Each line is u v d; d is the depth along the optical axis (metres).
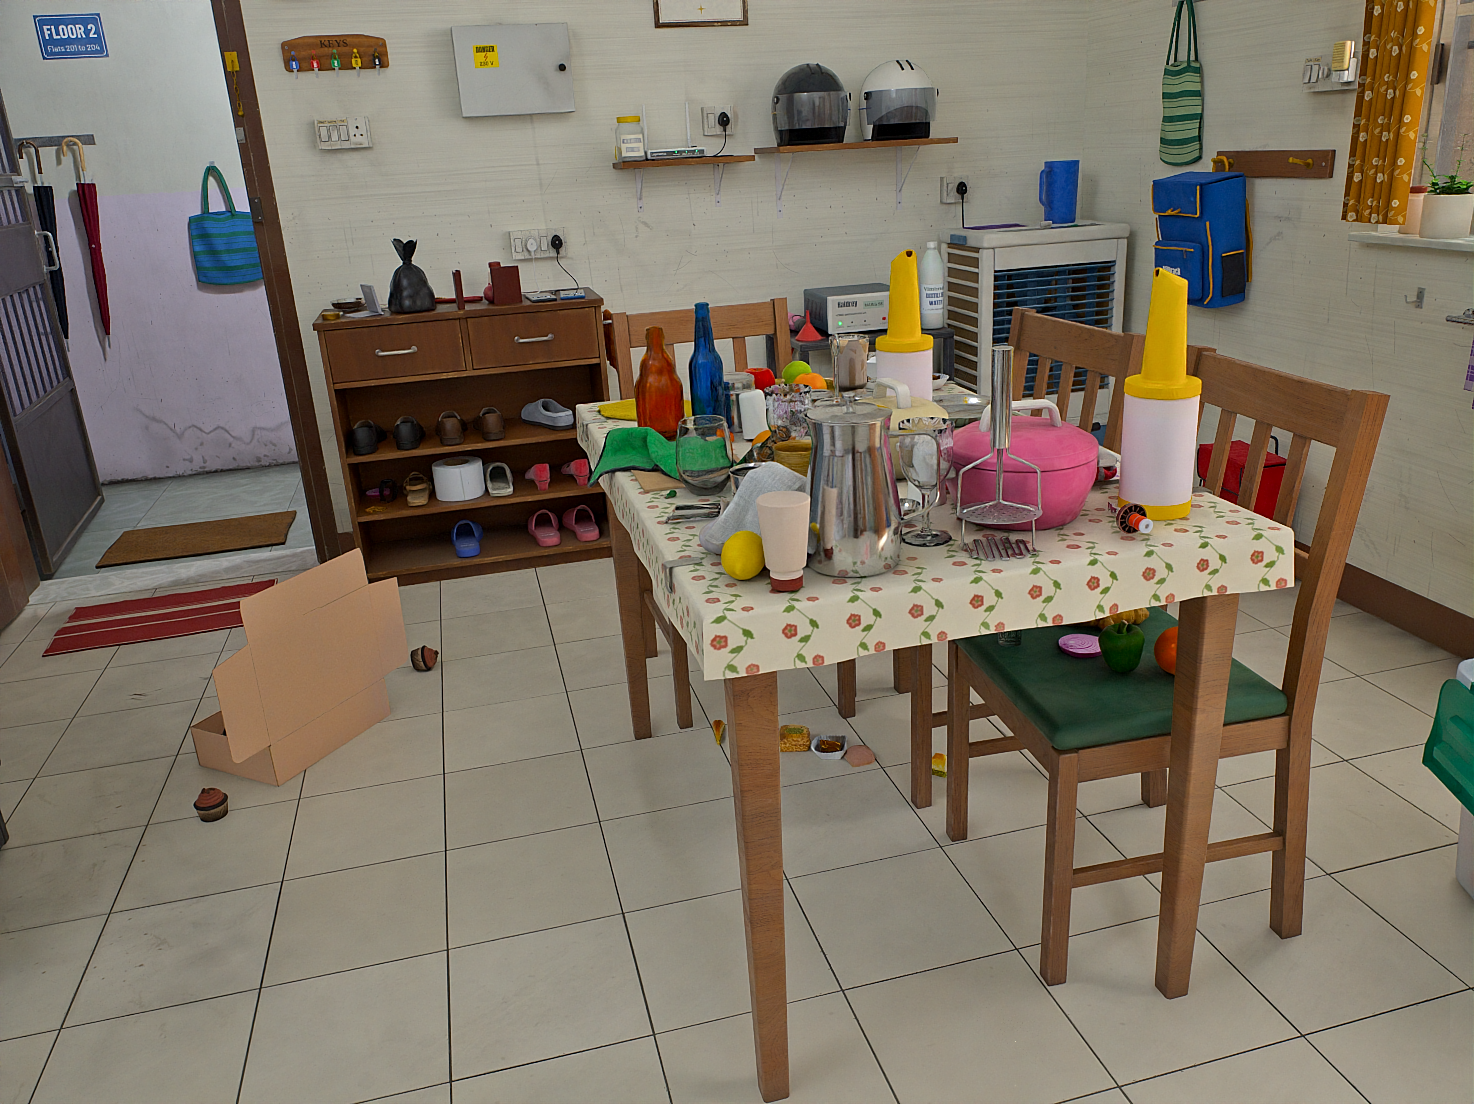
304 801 2.364
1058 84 3.877
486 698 2.772
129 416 4.854
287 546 3.976
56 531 3.913
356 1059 1.670
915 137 3.689
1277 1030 1.628
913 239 3.921
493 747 2.539
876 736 2.496
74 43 4.373
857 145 3.467
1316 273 2.982
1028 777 2.304
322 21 3.253
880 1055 1.626
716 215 3.720
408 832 2.234
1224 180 3.203
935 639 1.322
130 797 2.414
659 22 3.478
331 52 3.272
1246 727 1.658
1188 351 1.902
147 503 4.601
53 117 4.435
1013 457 1.354
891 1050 1.633
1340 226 2.879
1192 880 1.625
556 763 2.458
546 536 3.637
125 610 3.449
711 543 1.408
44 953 1.936
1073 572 1.348
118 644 3.204
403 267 3.268
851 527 1.306
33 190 4.465
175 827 2.294
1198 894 1.638
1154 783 2.160
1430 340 2.659
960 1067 1.596
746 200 3.730
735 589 1.319
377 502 3.548
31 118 4.417
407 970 1.850
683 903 1.979
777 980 1.486
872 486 1.301
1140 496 1.468
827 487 1.307
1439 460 2.681
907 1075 1.588
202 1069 1.666
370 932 1.947
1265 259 3.162
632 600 2.421
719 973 1.806
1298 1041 1.606
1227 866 1.994
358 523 3.432
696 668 2.870
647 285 3.735
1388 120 2.529
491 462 3.777
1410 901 1.877
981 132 3.861
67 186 4.523
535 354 3.388
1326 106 2.868
